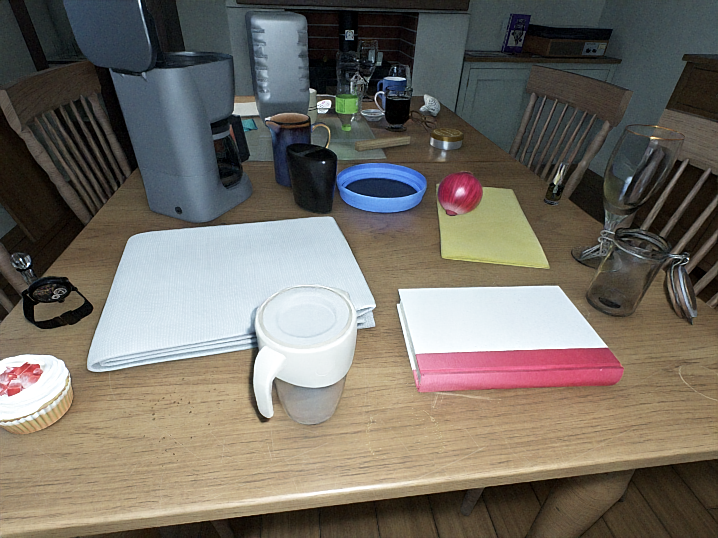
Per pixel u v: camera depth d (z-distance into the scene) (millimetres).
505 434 366
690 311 447
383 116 1299
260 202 750
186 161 613
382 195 777
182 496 314
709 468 1120
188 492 316
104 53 531
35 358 367
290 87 869
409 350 444
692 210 1830
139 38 494
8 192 1888
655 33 2473
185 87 561
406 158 973
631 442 363
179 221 681
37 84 975
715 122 771
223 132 688
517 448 355
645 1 2532
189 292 501
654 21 2476
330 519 985
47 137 980
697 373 433
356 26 2553
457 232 668
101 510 304
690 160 826
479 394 402
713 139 777
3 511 301
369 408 385
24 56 2286
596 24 2941
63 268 559
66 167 1031
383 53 2859
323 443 354
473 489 953
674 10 2342
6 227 2059
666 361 446
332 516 990
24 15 2184
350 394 397
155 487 319
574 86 1217
